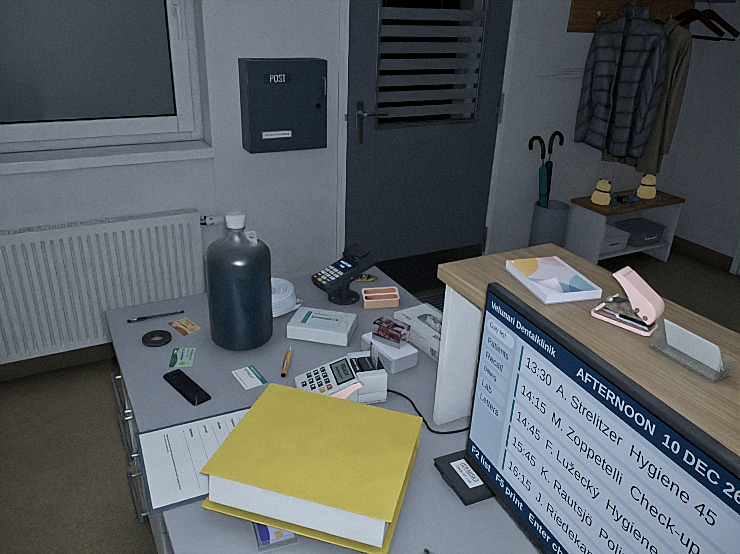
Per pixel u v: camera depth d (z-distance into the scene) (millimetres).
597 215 3688
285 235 2990
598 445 708
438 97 3106
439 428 1277
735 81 3766
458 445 1230
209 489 1006
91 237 2463
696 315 1005
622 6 3193
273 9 2549
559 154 3659
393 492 986
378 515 936
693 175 4115
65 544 1861
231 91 2598
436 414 1279
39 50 2328
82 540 1877
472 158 3342
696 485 588
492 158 3410
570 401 744
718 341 928
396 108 3015
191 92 2629
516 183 3584
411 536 1018
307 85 2622
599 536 729
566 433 760
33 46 2314
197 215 2638
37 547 1847
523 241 3802
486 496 1095
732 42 3742
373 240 3241
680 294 3659
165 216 2573
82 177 2451
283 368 1429
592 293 1037
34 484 2078
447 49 3022
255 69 2491
